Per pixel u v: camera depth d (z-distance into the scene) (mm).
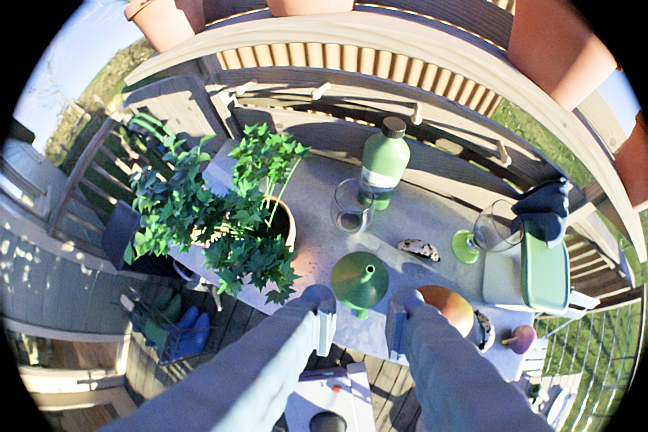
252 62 1097
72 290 523
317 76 290
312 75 291
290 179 470
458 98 1242
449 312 260
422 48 86
